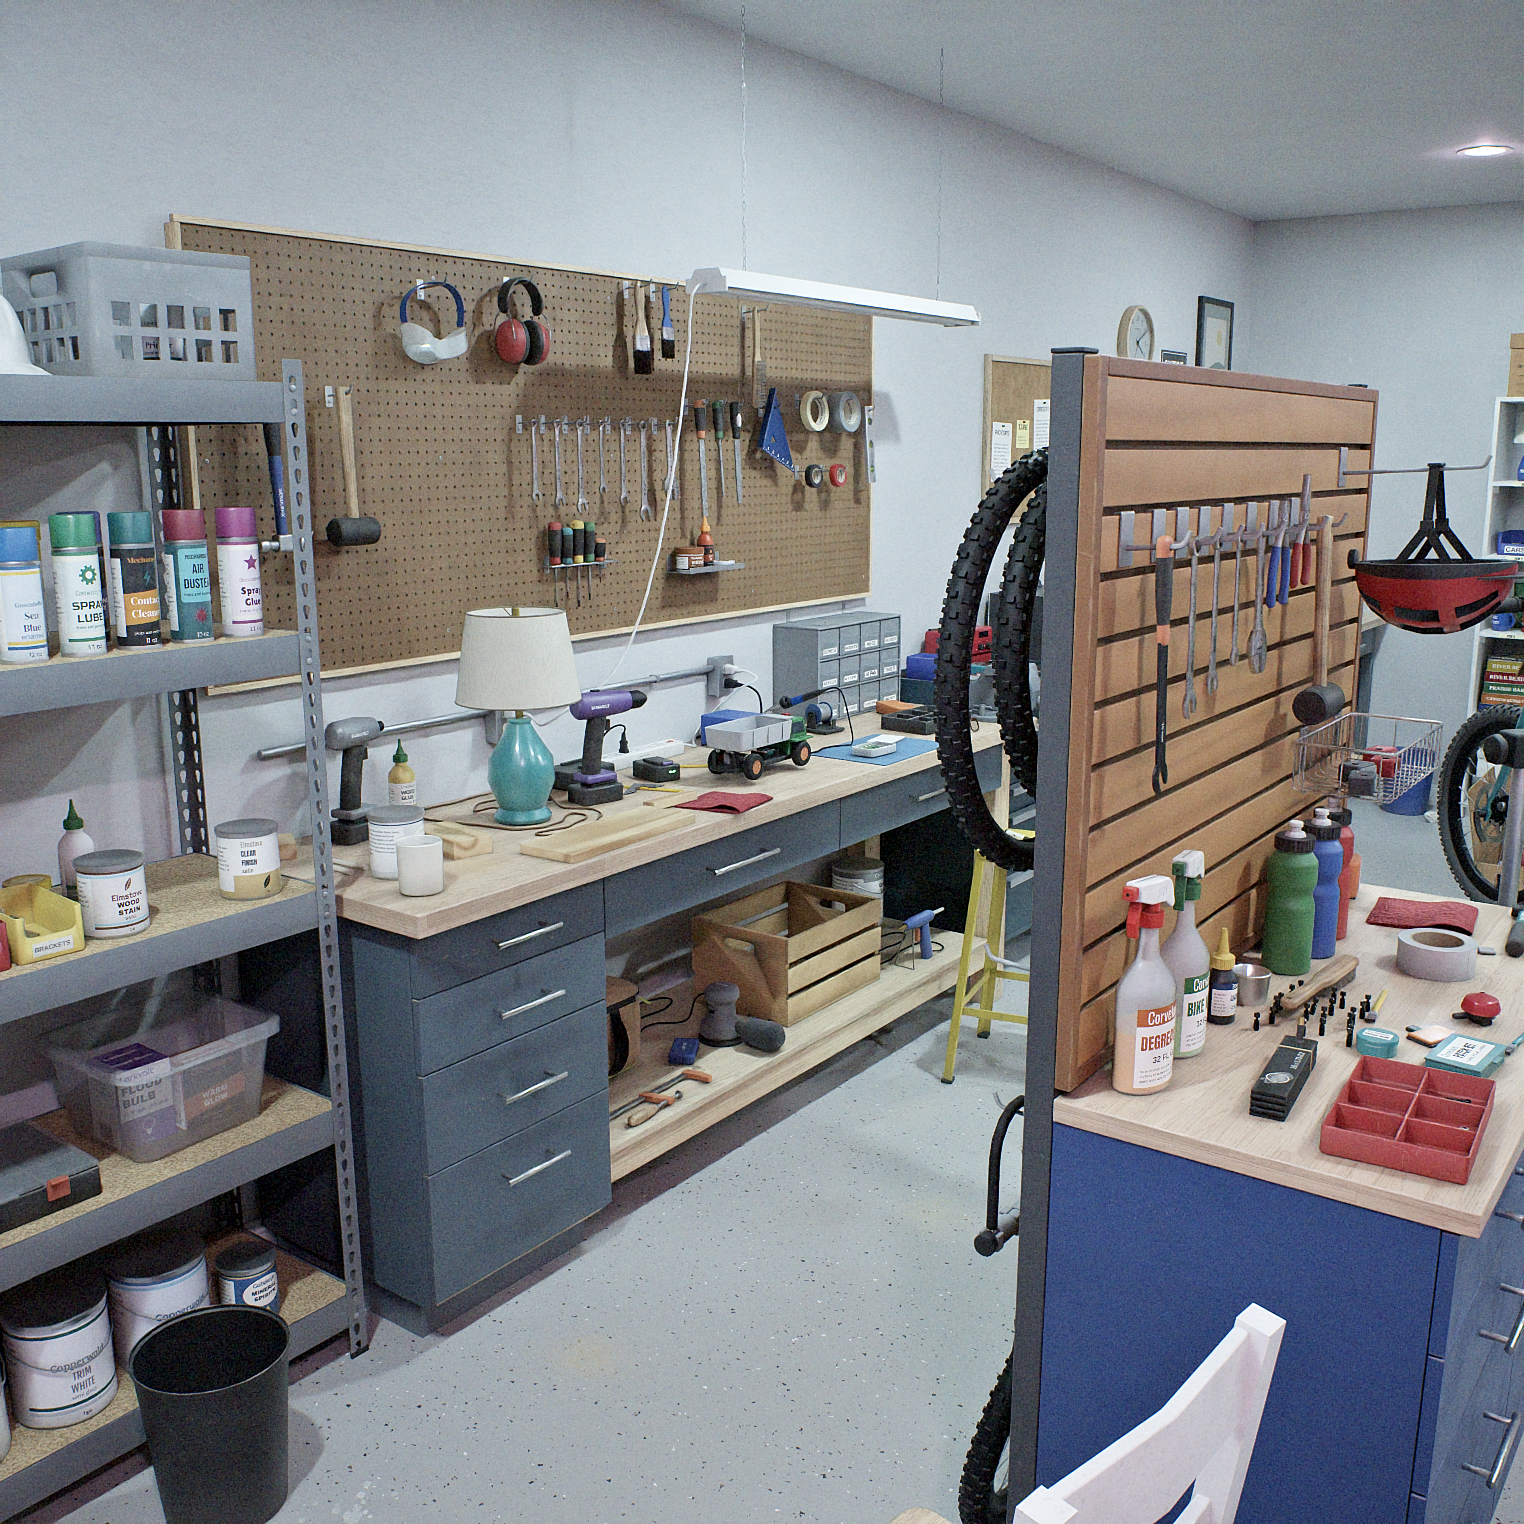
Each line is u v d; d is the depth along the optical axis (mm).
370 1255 2895
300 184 2909
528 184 3391
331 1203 2945
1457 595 2314
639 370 3651
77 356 2478
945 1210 3361
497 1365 2789
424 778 3364
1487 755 2881
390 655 3242
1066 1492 1146
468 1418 2633
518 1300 3005
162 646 2376
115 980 2316
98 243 2190
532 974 2899
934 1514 1751
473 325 3281
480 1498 2427
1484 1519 2134
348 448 2980
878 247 4577
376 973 2724
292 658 2511
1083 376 1666
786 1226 3295
